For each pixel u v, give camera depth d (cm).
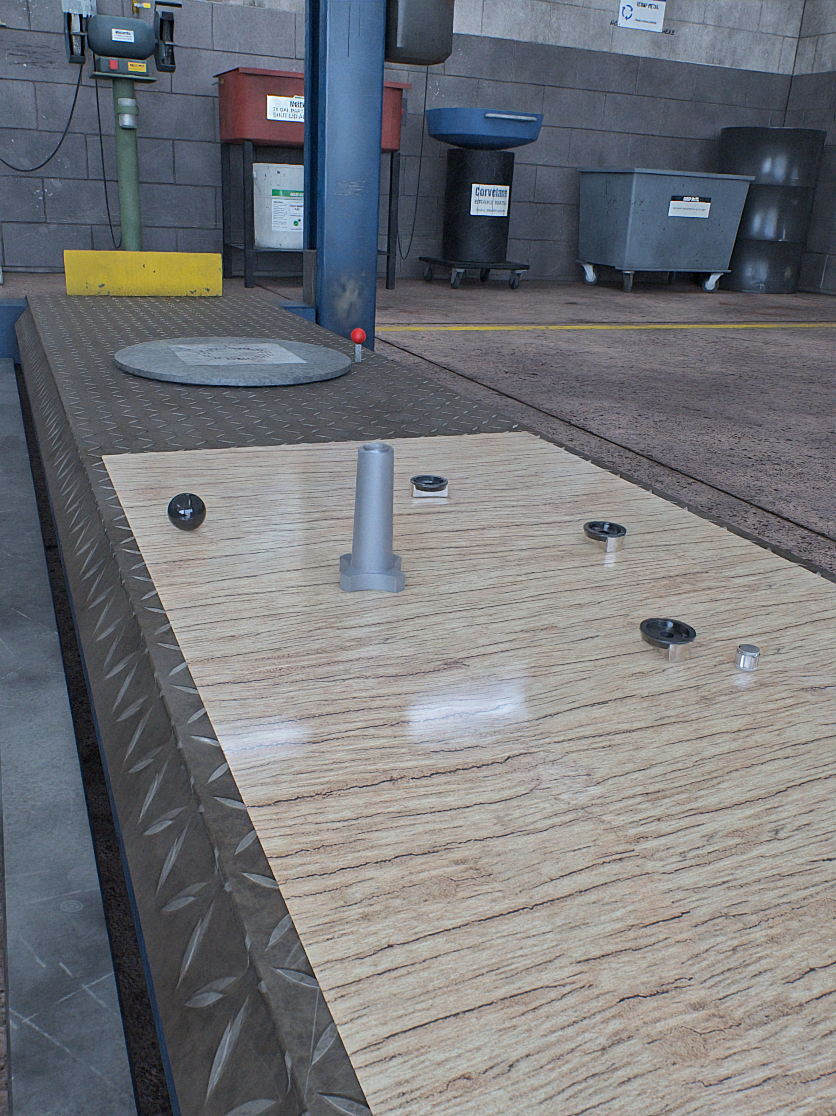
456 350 297.4
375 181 245.3
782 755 56.2
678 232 504.1
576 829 48.6
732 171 535.5
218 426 123.2
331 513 92.9
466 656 66.0
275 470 105.6
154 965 45.1
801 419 227.4
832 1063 36.1
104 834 72.3
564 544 88.1
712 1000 38.6
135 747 58.8
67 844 64.3
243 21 444.1
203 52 442.1
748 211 534.2
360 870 44.9
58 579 116.6
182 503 84.4
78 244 449.9
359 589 75.5
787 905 44.1
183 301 241.7
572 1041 36.4
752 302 494.1
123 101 398.3
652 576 81.8
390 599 74.4
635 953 40.8
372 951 40.2
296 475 104.2
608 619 73.0
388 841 46.9
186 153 454.5
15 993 52.6
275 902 42.7
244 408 133.6
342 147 239.0
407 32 235.8
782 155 520.0
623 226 495.0
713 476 176.0
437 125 459.5
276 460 109.4
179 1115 44.3
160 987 43.8
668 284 561.4
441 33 239.2
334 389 149.0
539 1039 36.4
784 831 49.4
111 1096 47.0
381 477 73.0
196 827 48.8
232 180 467.0
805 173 526.4
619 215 496.6
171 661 63.3
